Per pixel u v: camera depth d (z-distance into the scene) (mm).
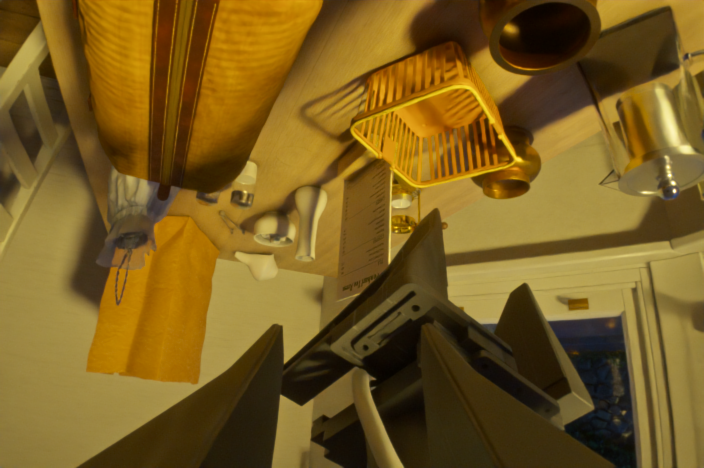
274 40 249
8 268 1352
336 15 406
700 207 875
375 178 588
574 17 356
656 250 879
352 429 171
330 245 1066
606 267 985
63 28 424
